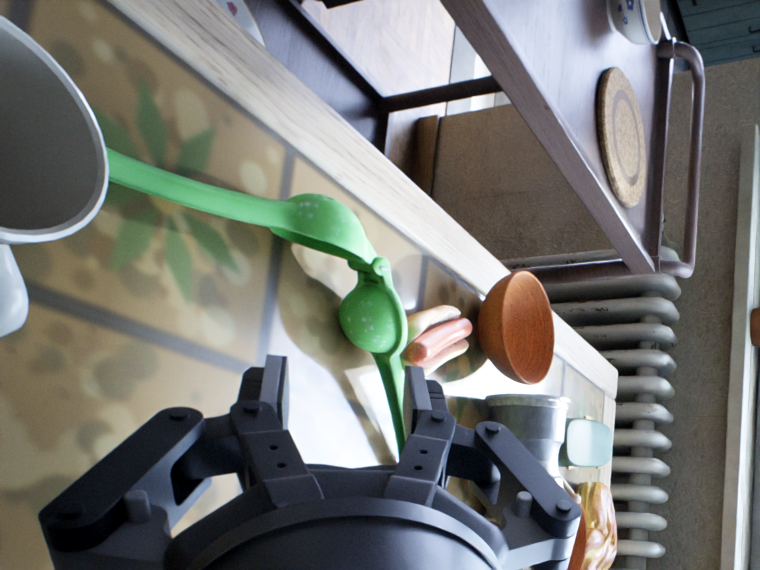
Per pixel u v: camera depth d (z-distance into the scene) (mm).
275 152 457
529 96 682
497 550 185
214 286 417
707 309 1314
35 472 328
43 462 332
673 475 1289
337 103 1197
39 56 246
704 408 1288
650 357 1182
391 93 1514
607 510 950
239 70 429
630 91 957
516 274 673
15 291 248
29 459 326
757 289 1330
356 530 138
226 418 206
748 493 1286
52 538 151
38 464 330
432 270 627
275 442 187
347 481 191
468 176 1545
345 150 517
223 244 422
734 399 1209
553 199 1462
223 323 423
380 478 196
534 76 660
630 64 989
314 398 495
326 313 504
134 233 370
